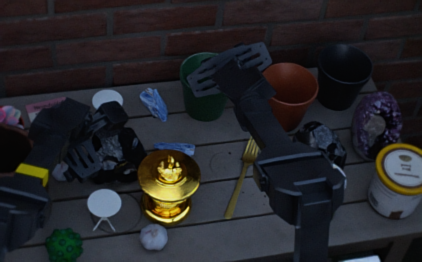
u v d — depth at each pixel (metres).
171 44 1.676
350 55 1.724
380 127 1.614
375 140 1.666
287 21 1.703
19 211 1.029
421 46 1.859
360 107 1.584
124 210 1.517
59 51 1.624
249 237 1.506
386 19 1.760
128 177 1.536
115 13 1.578
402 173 1.498
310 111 1.722
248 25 1.687
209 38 1.687
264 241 1.503
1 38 1.559
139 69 1.713
